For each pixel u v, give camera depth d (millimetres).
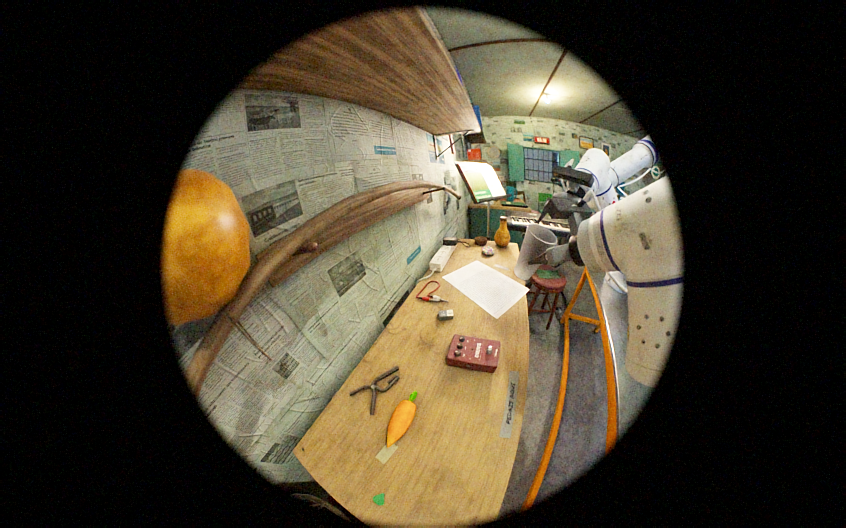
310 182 230
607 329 367
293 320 231
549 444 321
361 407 265
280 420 156
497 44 451
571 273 1563
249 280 110
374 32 59
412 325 478
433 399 278
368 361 378
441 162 811
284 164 171
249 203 138
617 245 104
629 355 79
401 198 487
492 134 2571
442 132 629
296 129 163
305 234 173
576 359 735
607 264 130
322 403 269
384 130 369
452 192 744
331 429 207
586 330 887
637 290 79
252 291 113
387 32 62
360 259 391
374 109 300
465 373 322
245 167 114
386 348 413
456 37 446
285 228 206
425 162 637
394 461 160
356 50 83
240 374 117
